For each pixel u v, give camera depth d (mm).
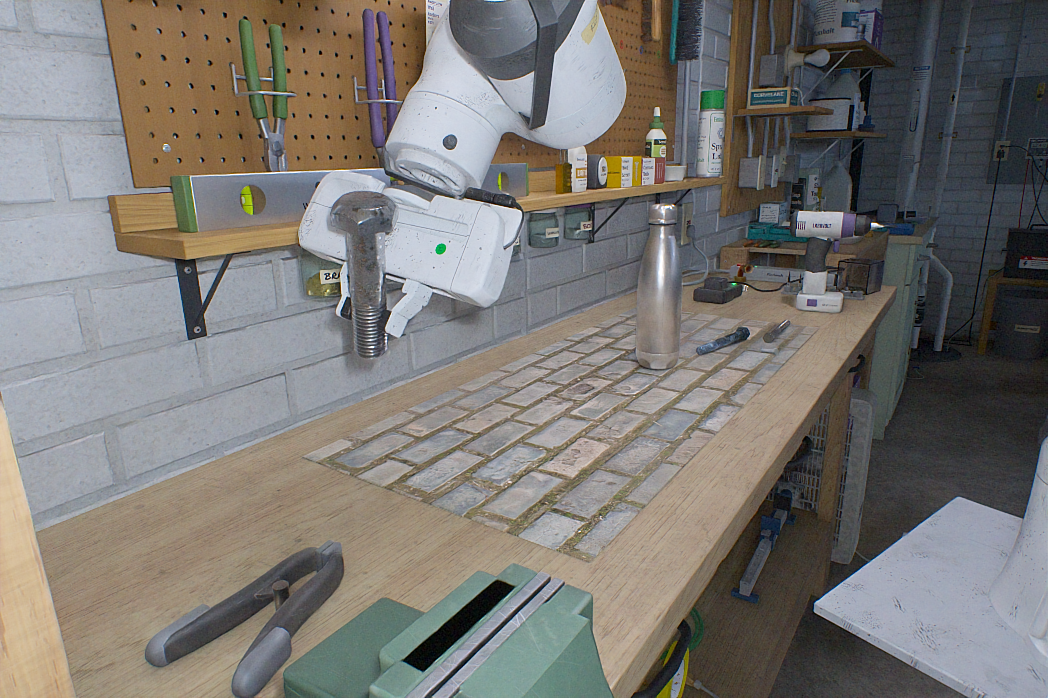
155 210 700
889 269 2729
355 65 881
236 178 699
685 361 1124
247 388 843
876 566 714
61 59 630
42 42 619
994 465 2655
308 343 912
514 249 1110
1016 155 4023
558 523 639
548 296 1410
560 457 778
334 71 855
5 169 605
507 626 321
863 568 711
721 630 1421
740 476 728
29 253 630
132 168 672
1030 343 3929
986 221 4203
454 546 608
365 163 918
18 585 234
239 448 846
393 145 553
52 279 649
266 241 684
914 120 4181
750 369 1076
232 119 751
